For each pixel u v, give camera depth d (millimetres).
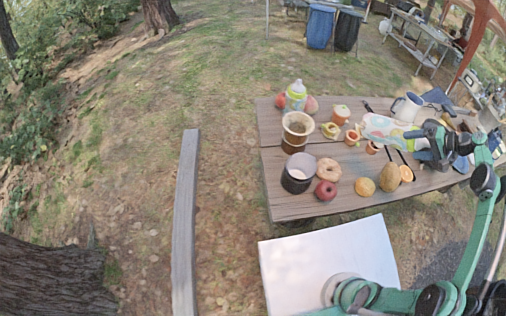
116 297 969
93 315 747
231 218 1349
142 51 2870
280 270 525
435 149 298
